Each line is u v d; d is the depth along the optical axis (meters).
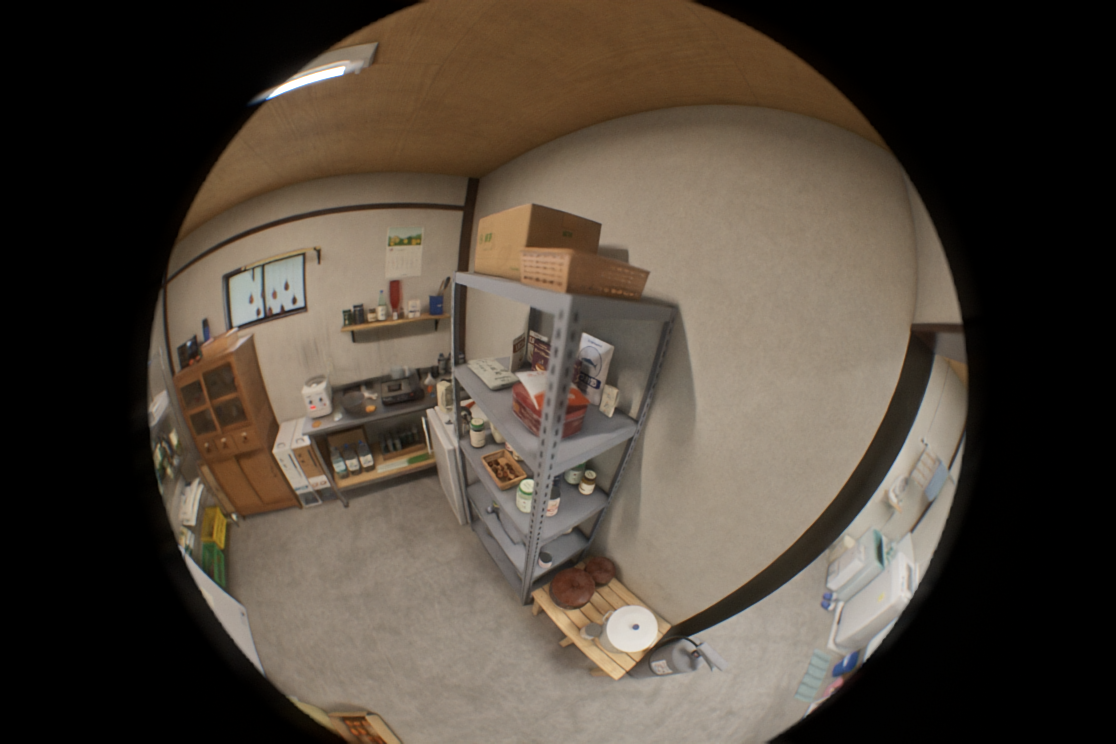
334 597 0.825
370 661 0.550
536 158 1.034
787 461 0.504
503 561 1.454
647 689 0.681
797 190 0.301
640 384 0.893
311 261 1.072
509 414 0.837
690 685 0.634
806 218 0.320
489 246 0.783
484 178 1.517
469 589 1.283
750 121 0.280
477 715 0.464
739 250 0.514
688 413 0.759
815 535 0.399
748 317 0.549
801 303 0.416
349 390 1.620
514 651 0.942
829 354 0.377
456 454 1.407
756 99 0.190
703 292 0.639
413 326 1.883
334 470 1.550
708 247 0.584
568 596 0.901
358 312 1.421
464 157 1.117
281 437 1.156
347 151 0.610
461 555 1.508
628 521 1.052
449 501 1.836
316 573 0.896
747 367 0.581
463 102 0.508
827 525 0.370
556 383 0.517
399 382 1.775
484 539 1.584
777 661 0.510
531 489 0.921
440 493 1.973
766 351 0.527
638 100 0.454
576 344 0.497
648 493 0.941
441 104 0.489
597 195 0.830
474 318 1.993
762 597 0.516
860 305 0.270
